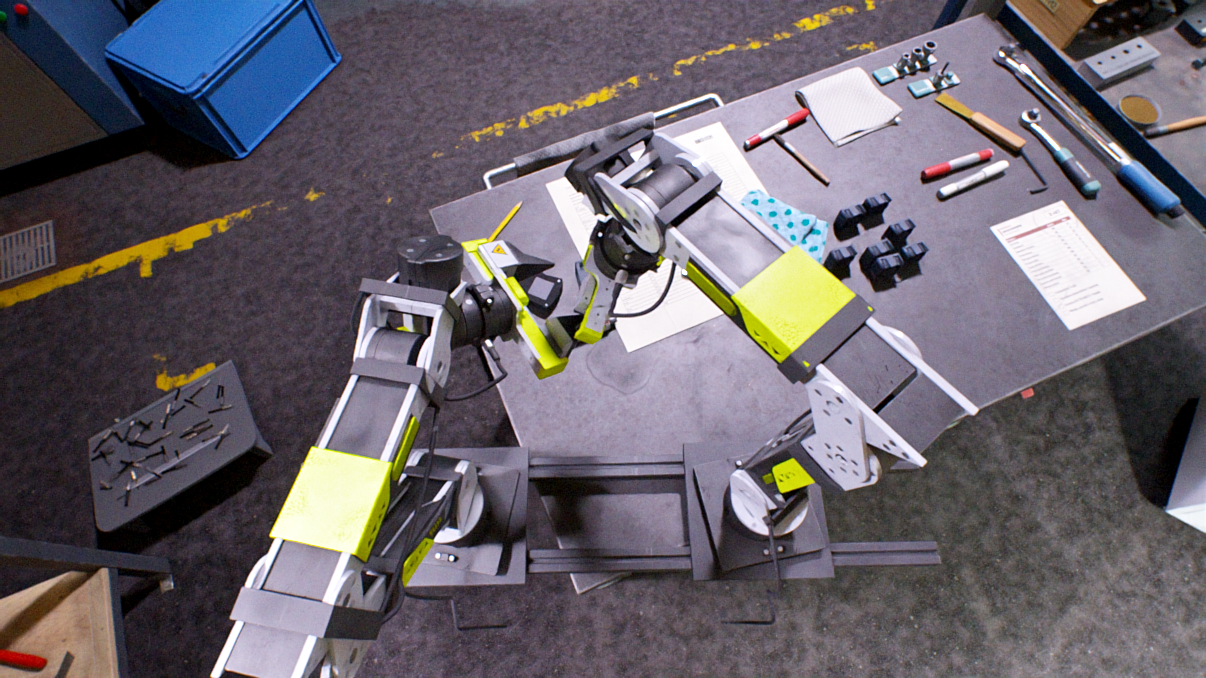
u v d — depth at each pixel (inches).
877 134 45.41
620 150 20.72
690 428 36.87
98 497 65.17
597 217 42.96
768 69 93.32
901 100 46.66
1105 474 68.16
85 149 90.18
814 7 98.39
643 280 40.87
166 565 65.71
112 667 53.91
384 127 90.52
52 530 68.40
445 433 71.79
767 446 27.22
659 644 62.46
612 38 96.69
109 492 65.31
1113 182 43.23
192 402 70.35
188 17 82.61
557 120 90.29
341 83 94.22
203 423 68.66
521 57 95.51
